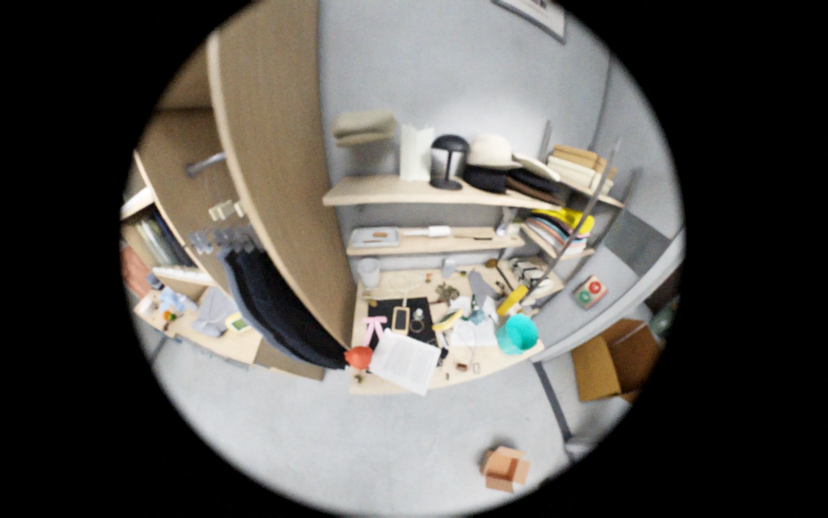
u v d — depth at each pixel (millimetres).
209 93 148
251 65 112
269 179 248
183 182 200
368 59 342
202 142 233
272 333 363
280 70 182
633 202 339
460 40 300
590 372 617
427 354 582
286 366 608
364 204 705
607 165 271
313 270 457
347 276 871
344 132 314
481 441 562
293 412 672
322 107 428
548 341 898
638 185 293
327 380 955
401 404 857
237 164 161
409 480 372
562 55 249
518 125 509
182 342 673
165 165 131
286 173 306
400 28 272
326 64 329
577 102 383
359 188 461
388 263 959
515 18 195
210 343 379
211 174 300
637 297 301
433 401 872
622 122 274
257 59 116
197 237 226
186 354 609
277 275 332
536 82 370
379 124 323
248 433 395
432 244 709
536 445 407
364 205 708
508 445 483
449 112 487
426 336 653
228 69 78
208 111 212
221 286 351
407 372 519
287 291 363
